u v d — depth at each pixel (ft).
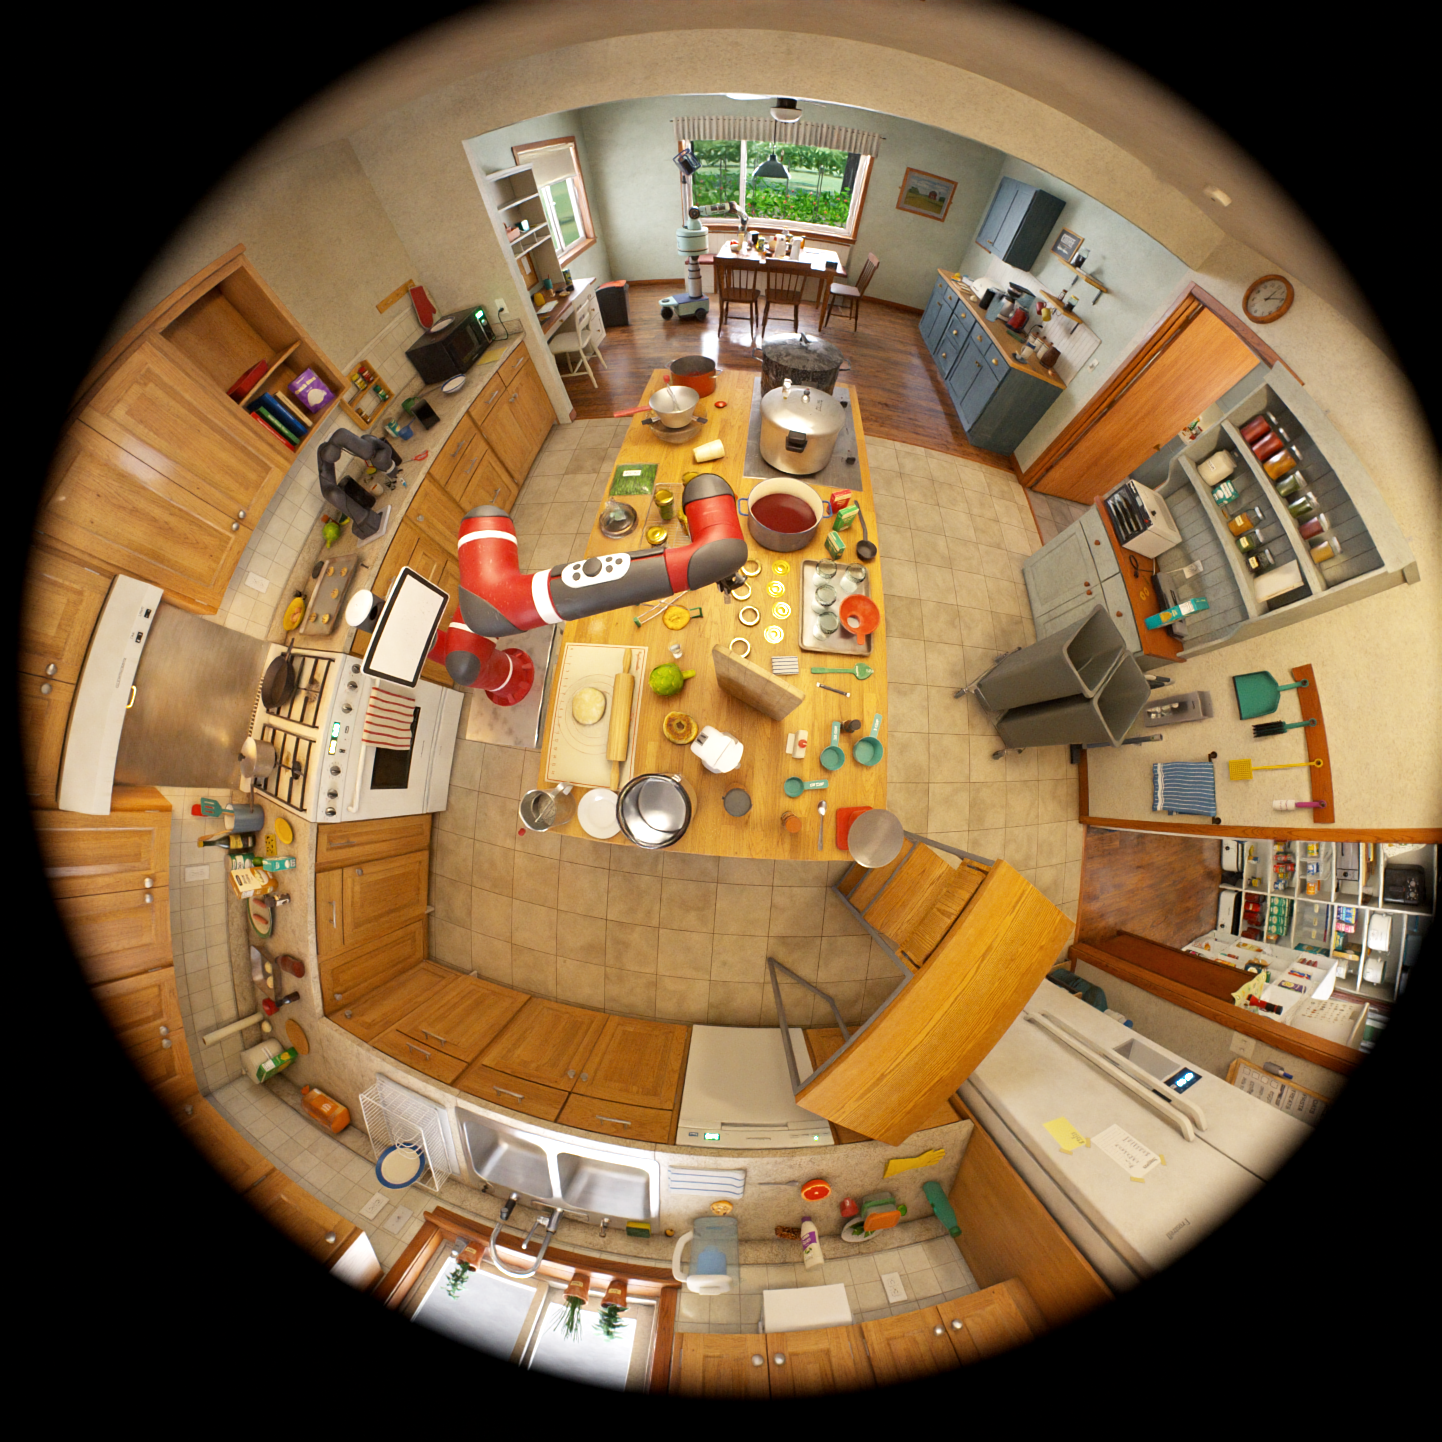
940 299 8.540
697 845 3.121
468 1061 2.685
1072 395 5.929
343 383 2.836
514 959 5.006
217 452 1.468
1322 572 1.567
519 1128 2.013
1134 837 5.972
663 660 3.564
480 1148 1.918
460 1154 1.718
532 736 3.388
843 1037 4.410
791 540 3.672
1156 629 4.082
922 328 10.240
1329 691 1.554
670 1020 4.906
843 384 4.956
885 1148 2.134
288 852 2.605
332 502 3.063
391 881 4.103
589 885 5.532
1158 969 3.466
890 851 2.645
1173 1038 2.291
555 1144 1.991
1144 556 4.507
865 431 8.641
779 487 3.896
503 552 1.593
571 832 3.083
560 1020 4.132
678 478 4.193
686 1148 2.185
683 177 5.531
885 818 2.716
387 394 4.161
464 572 1.502
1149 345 3.474
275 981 1.918
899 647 6.942
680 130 4.984
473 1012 3.650
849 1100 2.214
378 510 3.957
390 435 4.542
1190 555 3.778
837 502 3.904
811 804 3.262
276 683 3.086
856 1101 2.209
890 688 6.711
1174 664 4.249
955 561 7.597
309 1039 1.831
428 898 5.140
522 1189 1.676
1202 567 3.560
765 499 3.965
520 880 5.449
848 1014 5.034
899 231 8.210
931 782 6.264
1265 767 2.359
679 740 3.267
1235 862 5.160
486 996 4.137
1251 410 1.886
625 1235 1.510
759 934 5.452
